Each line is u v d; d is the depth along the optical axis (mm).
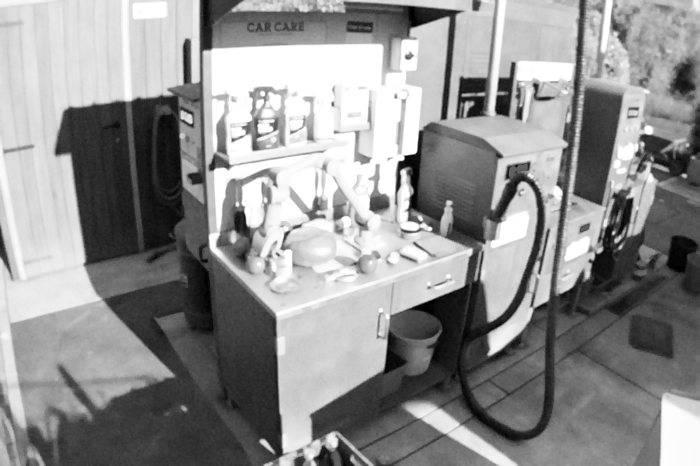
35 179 3350
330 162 2038
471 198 2481
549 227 2819
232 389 2461
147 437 2319
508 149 2315
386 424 2528
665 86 15338
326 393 2148
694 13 16485
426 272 2240
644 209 3640
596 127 3135
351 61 2330
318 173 2456
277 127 2116
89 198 3653
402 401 2688
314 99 2293
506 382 2842
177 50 3650
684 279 3914
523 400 2701
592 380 2847
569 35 3553
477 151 2390
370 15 2294
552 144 2500
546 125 3084
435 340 2626
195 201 2520
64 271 3693
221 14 1755
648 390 2742
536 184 2097
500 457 2325
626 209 3338
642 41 12322
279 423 2062
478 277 2553
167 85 3710
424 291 2281
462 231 2579
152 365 2818
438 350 2809
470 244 2406
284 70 2152
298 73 2197
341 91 2279
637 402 2651
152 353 2916
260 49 2051
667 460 1200
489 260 2538
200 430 2404
